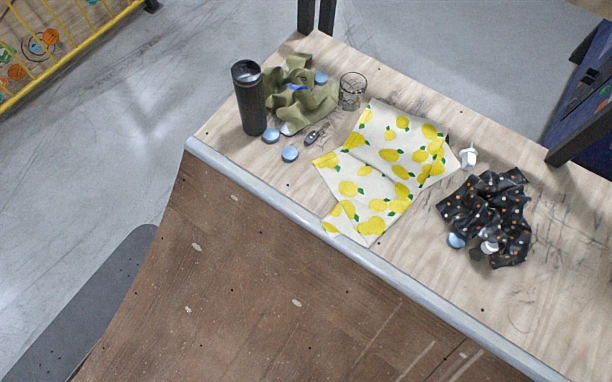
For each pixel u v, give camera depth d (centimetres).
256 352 116.3
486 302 92.1
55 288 158.7
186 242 119.4
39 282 159.6
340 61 122.8
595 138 93.5
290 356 112.6
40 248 165.6
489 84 209.3
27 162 182.9
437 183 105.2
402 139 109.6
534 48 221.2
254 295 113.7
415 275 94.4
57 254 164.7
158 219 172.3
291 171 105.8
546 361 86.9
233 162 106.7
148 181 180.1
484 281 94.2
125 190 177.9
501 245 89.6
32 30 181.1
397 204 100.8
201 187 111.8
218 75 207.6
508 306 91.8
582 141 96.3
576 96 151.5
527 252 95.0
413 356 98.2
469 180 102.0
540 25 229.2
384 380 103.3
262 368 116.1
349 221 99.5
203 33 220.3
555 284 94.3
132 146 187.9
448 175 106.3
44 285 159.1
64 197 175.8
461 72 212.4
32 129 190.7
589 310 91.9
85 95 200.1
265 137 108.3
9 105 182.0
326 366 109.1
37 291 158.1
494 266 93.5
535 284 94.2
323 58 123.2
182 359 123.7
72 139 188.8
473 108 202.2
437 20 228.9
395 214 99.2
